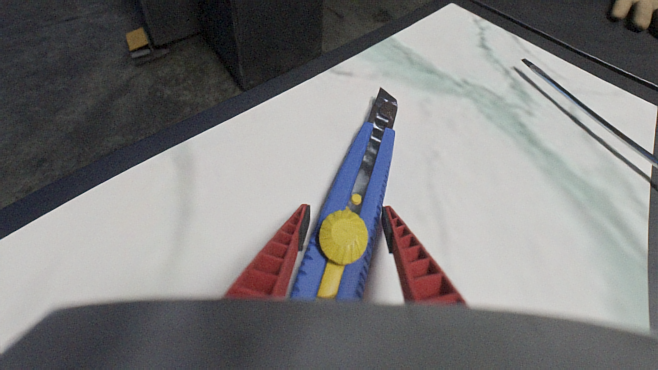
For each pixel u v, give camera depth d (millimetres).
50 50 1515
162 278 138
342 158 203
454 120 237
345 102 249
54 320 55
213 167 189
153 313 54
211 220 161
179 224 158
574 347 50
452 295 90
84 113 1196
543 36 360
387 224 140
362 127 209
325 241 136
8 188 947
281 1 1262
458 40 334
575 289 145
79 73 1388
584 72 294
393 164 201
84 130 1129
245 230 158
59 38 1605
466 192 184
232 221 162
